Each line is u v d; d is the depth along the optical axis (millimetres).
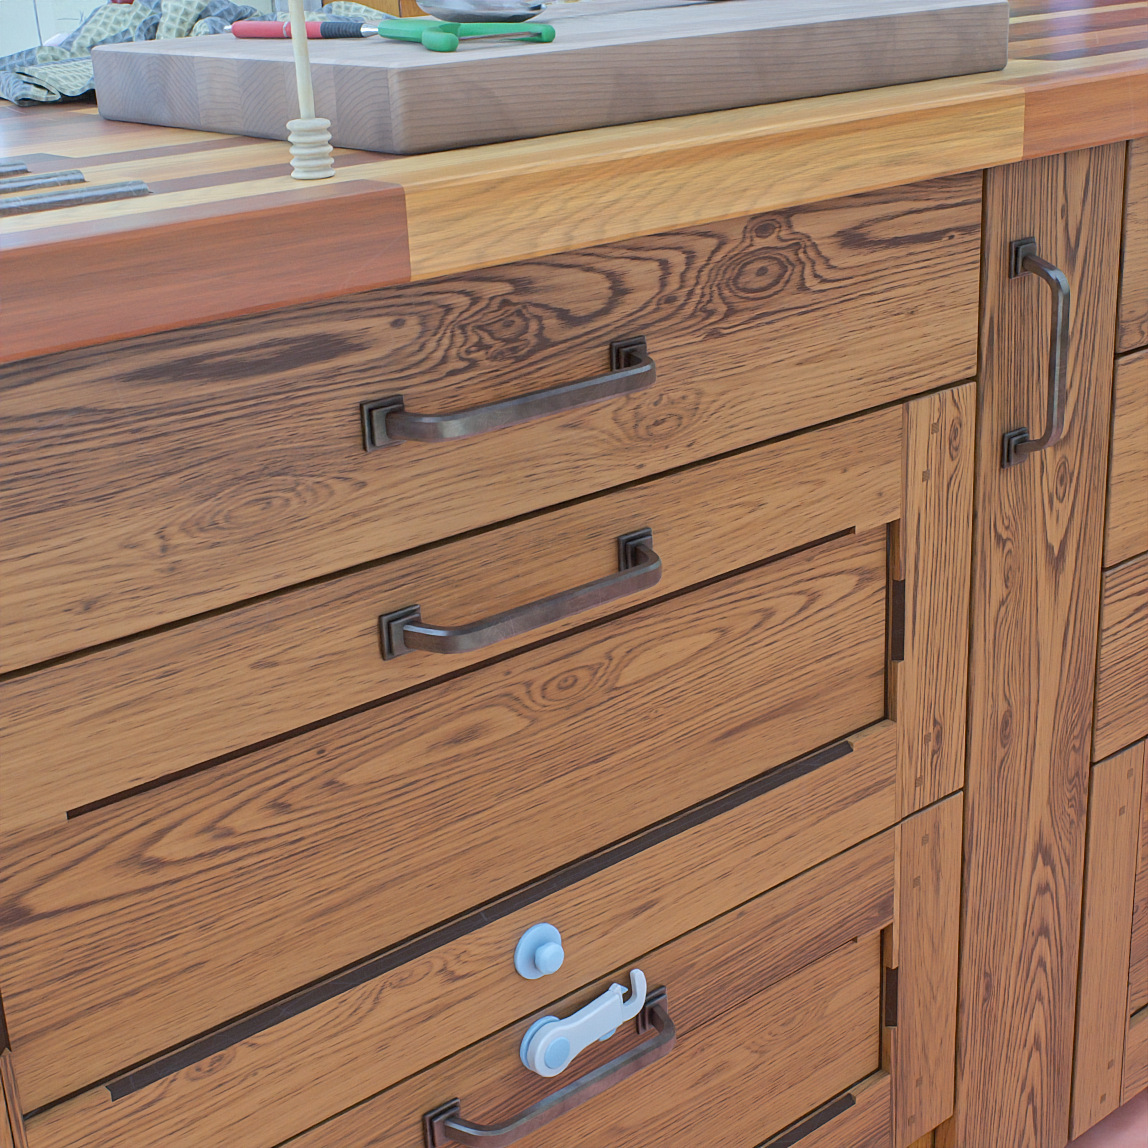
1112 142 1162
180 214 761
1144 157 1246
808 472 1095
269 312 825
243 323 818
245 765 887
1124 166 1241
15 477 764
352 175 851
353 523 883
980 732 1282
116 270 734
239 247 768
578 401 910
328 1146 970
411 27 1009
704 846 1114
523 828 1021
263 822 902
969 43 1155
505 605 961
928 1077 1344
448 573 930
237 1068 917
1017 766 1323
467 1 1150
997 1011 1386
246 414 830
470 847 998
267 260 778
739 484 1058
